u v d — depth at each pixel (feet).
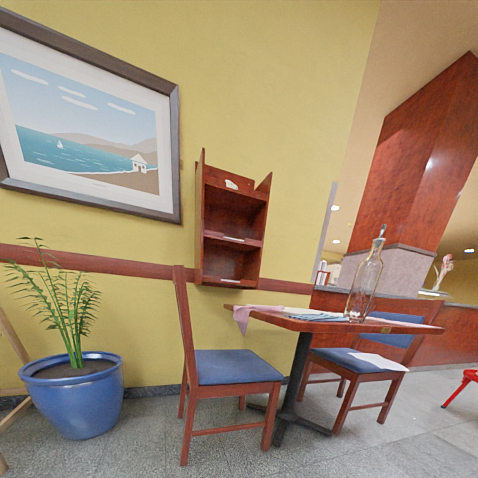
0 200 2.715
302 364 3.555
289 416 3.964
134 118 2.796
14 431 3.262
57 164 2.734
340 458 3.315
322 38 3.127
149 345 4.180
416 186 6.103
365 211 7.673
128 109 2.744
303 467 3.068
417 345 3.594
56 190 2.803
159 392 4.686
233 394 2.658
